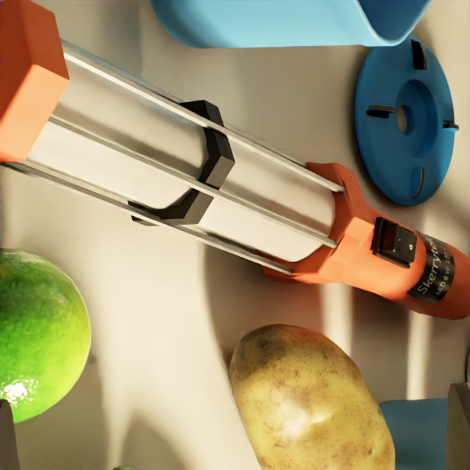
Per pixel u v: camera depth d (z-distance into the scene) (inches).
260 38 16.78
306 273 18.44
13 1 13.85
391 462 19.19
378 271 19.67
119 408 17.05
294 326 18.50
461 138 24.89
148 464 17.49
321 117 21.05
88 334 14.04
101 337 16.81
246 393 17.97
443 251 21.09
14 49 13.49
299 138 20.54
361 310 21.89
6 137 13.54
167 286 17.88
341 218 18.26
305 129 20.68
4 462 5.70
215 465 18.64
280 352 17.83
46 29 13.91
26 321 13.18
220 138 16.12
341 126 21.53
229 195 16.28
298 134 20.52
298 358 17.92
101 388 16.79
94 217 16.76
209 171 15.92
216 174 15.97
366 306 22.02
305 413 18.08
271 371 17.76
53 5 16.28
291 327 18.38
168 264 17.91
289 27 16.19
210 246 18.66
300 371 17.90
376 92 21.74
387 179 22.02
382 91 21.86
